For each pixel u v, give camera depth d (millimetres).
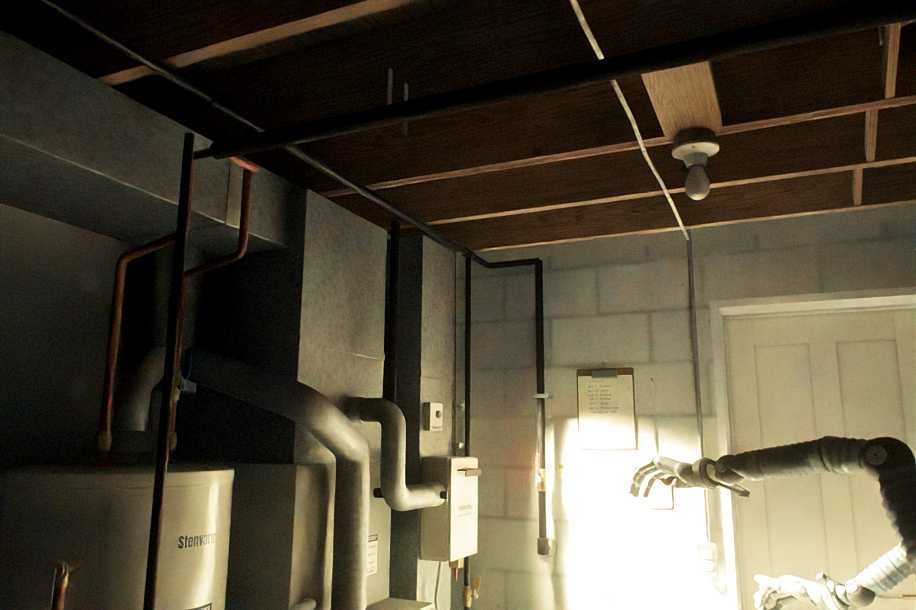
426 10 1706
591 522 2745
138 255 1723
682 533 2603
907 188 2307
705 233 2763
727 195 2540
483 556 2899
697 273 2748
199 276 2125
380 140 2216
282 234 2110
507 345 3021
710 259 2737
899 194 2313
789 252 2624
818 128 2070
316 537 2002
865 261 2515
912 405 2555
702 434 2622
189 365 1856
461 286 3163
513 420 2950
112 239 2109
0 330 1785
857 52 1682
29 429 1834
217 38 1423
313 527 1993
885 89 1611
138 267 2188
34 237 1886
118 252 2125
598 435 2789
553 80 1323
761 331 2809
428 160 2129
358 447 2020
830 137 2052
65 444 1923
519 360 2987
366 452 2050
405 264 2612
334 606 1962
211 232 1975
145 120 1672
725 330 2836
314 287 2132
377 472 2325
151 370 1835
